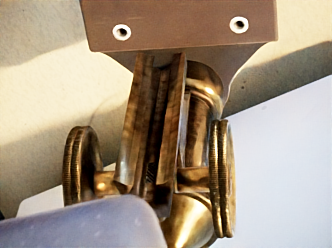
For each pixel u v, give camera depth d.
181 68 0.341
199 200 0.350
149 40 0.413
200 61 0.421
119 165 0.299
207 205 0.351
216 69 0.422
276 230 0.453
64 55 0.556
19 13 0.541
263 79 0.553
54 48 0.554
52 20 0.542
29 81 0.571
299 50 0.538
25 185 0.625
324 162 0.472
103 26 0.411
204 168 0.306
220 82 0.422
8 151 0.608
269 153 0.503
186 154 0.373
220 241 0.470
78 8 0.535
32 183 0.623
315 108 0.511
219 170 0.288
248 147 0.518
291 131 0.507
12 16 0.542
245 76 0.553
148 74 0.343
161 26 0.408
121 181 0.294
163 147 0.307
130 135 0.313
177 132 0.309
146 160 0.314
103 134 0.591
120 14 0.406
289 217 0.455
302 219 0.449
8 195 0.632
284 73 0.549
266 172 0.492
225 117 0.574
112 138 0.593
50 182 0.621
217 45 0.414
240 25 0.407
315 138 0.491
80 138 0.303
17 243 0.076
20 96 0.578
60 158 0.607
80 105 0.578
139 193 0.300
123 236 0.075
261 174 0.493
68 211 0.077
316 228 0.438
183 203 0.348
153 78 0.351
